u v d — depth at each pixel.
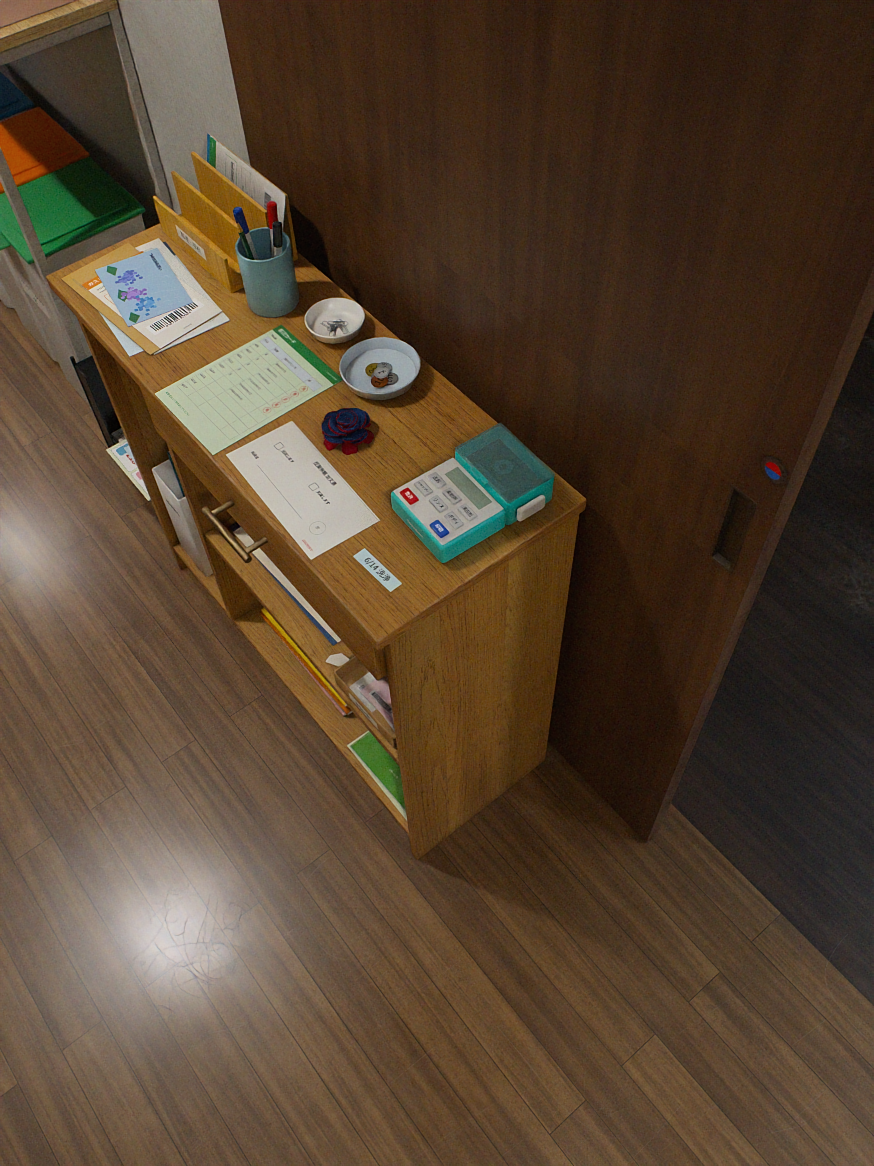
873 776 1.841
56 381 2.489
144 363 1.413
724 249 0.883
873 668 1.968
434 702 1.372
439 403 1.353
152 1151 1.529
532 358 1.224
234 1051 1.606
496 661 1.419
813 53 0.717
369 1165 1.511
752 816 1.804
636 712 1.520
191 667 2.012
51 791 1.869
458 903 1.730
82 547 2.192
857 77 0.700
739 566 1.115
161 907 1.740
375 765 1.783
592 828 1.799
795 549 2.136
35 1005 1.654
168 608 2.094
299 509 1.254
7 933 1.722
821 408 0.902
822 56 0.713
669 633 1.316
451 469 1.239
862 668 1.968
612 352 1.091
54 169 2.176
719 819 1.802
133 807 1.846
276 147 1.468
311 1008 1.640
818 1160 1.498
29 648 2.048
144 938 1.711
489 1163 1.508
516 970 1.665
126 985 1.668
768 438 0.967
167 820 1.830
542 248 1.091
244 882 1.761
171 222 1.530
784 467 0.969
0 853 1.803
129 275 1.516
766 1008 1.620
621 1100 1.551
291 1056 1.600
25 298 2.355
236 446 1.318
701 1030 1.605
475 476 1.231
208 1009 1.643
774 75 0.751
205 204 1.489
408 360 1.389
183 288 1.495
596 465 1.238
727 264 0.890
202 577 2.032
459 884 1.749
